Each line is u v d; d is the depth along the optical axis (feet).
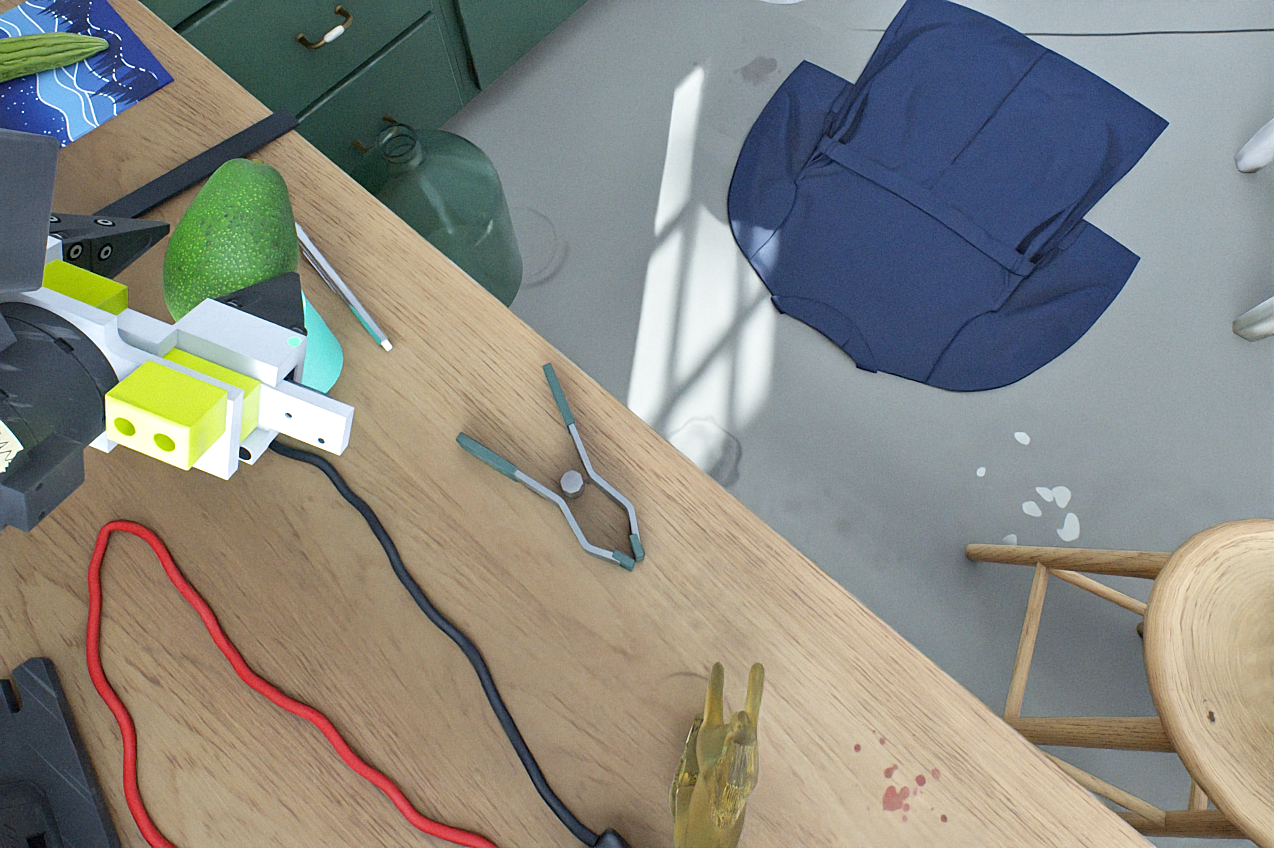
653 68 6.283
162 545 1.858
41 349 0.858
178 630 1.792
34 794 1.578
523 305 5.348
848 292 5.351
